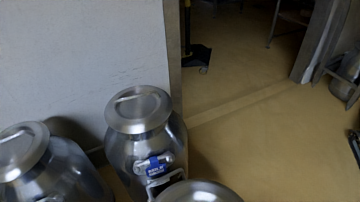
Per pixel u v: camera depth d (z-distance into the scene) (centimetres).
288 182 98.0
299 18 178.6
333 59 165.2
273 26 199.6
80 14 61.1
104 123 95.5
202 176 105.0
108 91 84.9
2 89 63.1
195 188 40.8
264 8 345.2
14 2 49.5
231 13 323.7
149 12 71.1
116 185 103.4
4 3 48.0
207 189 40.5
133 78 86.4
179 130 69.6
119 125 56.9
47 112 77.6
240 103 148.4
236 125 131.6
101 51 72.4
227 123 133.5
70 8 58.5
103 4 62.4
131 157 61.8
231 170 106.6
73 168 61.7
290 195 92.4
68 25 61.5
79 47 67.7
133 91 69.4
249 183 99.9
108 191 88.4
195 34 257.8
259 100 149.8
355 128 120.6
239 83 168.2
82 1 58.9
